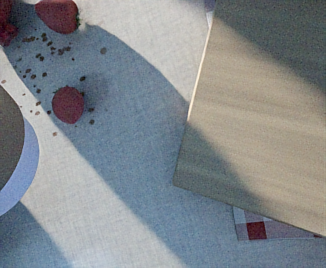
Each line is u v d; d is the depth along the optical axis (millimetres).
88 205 292
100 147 285
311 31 212
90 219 293
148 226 274
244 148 229
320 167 214
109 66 278
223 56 230
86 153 290
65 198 300
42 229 310
